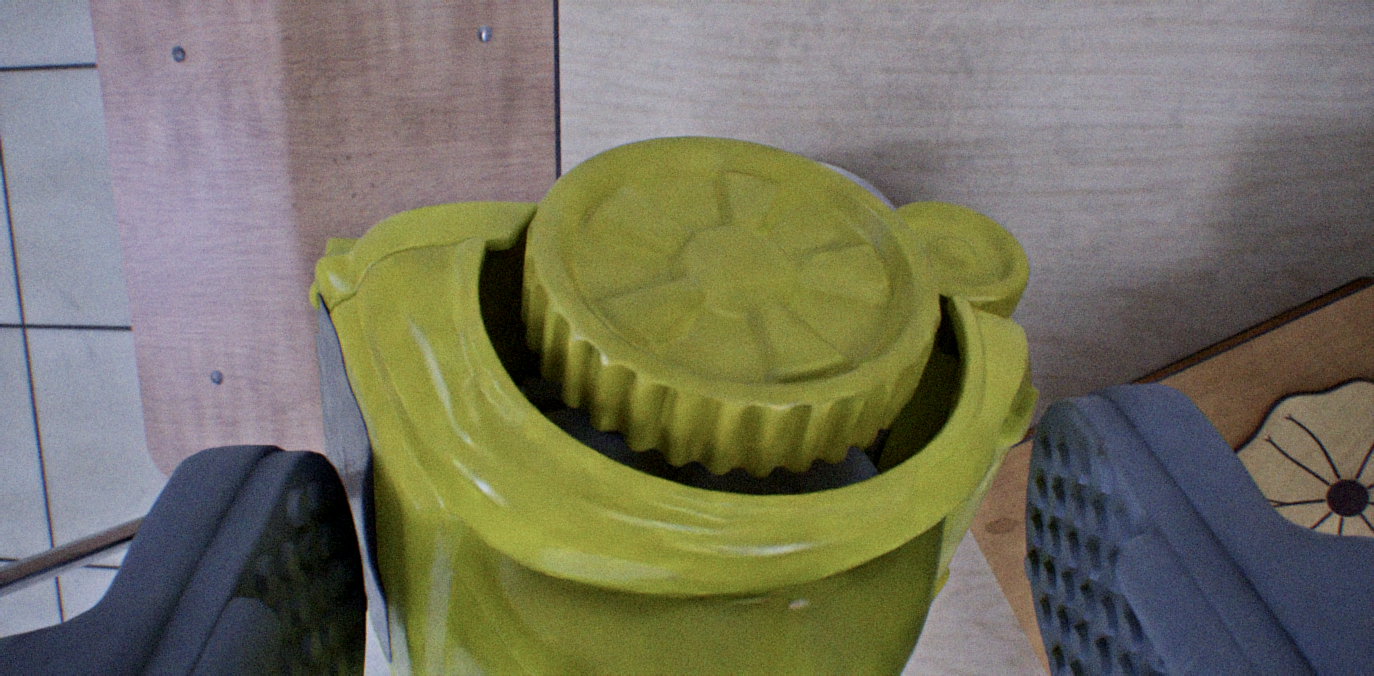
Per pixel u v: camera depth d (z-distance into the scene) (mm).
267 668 75
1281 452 329
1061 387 383
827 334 89
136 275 799
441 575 89
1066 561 97
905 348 86
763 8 383
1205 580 74
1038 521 105
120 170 787
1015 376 99
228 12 747
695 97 393
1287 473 330
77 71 1294
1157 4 356
